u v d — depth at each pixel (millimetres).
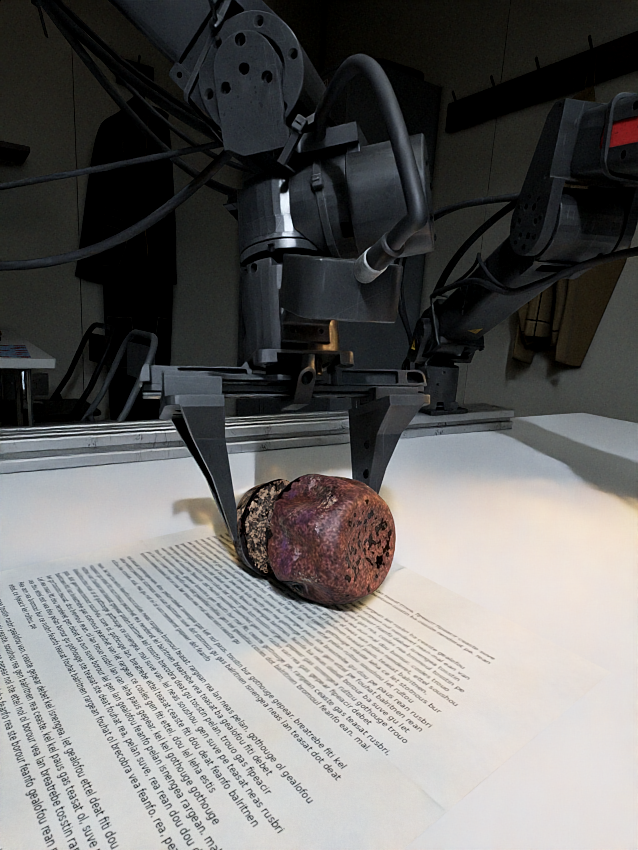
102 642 255
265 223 306
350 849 164
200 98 306
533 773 196
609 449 736
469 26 2104
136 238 2449
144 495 452
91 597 292
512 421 904
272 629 273
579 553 389
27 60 2223
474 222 2137
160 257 2515
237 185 2787
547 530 429
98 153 2391
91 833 164
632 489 555
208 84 301
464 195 2170
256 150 293
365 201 290
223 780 185
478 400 2173
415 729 213
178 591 303
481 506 475
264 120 289
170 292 2596
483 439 750
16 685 224
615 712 230
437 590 322
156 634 263
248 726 209
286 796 180
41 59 2247
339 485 285
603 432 855
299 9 2783
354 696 229
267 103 288
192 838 164
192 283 2761
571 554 386
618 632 291
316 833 168
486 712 224
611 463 659
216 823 170
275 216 305
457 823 175
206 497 456
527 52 1907
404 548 379
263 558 312
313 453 620
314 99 311
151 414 2657
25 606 281
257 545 309
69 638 256
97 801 175
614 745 212
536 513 466
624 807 185
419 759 198
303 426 637
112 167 376
